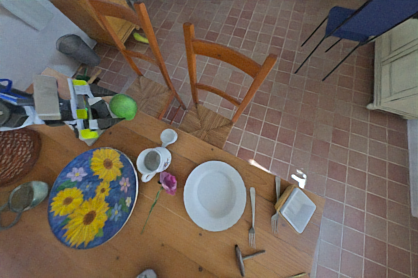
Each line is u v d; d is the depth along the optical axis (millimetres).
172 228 409
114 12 559
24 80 1199
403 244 962
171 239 400
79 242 374
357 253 959
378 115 1246
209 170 436
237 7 1737
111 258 393
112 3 518
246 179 440
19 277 388
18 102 183
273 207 413
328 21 1076
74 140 505
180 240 399
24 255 404
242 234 396
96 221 403
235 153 1202
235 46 1554
